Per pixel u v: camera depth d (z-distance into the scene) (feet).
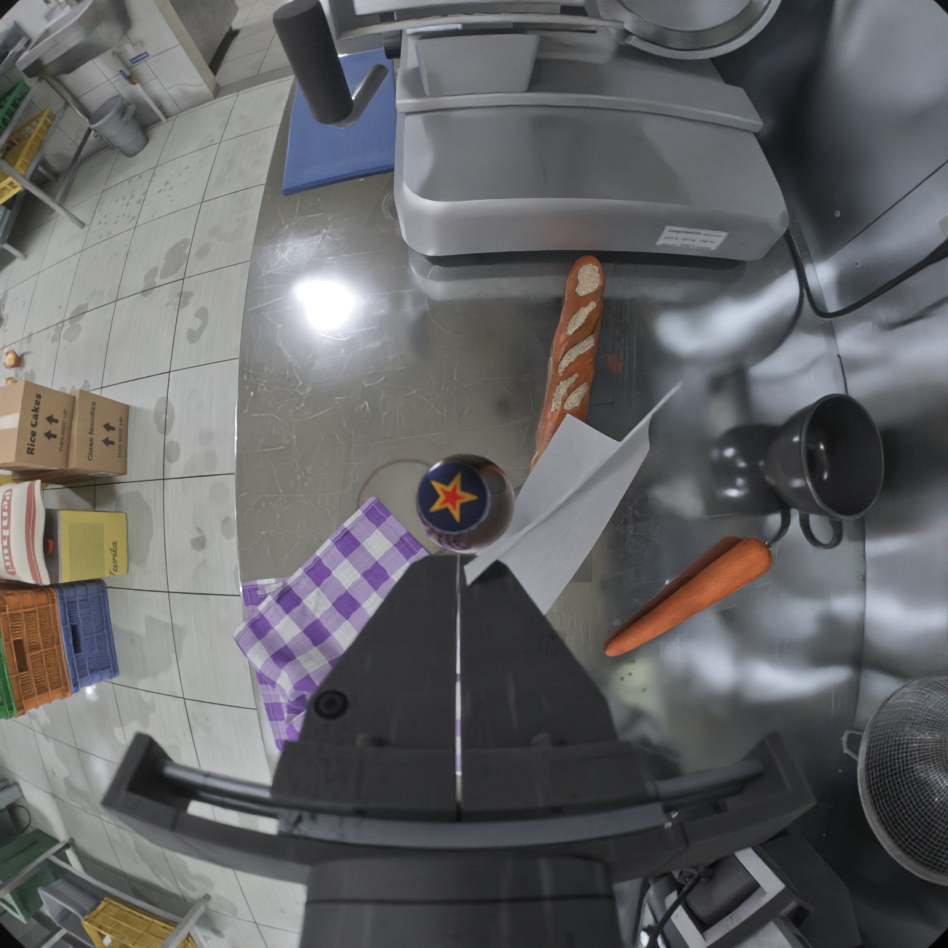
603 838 0.196
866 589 1.172
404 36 1.176
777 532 1.213
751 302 1.295
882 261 0.951
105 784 3.755
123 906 2.823
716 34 0.946
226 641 3.969
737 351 1.277
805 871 0.823
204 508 4.117
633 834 0.189
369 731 0.259
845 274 1.146
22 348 4.462
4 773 3.715
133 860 3.603
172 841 0.178
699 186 1.039
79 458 3.408
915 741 0.795
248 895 3.579
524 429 1.265
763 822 0.178
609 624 1.202
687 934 0.623
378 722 0.267
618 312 1.297
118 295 4.450
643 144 1.058
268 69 4.865
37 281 4.592
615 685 1.182
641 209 1.050
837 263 1.173
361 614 1.212
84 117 3.861
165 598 4.025
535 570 0.850
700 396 1.264
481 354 1.291
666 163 1.049
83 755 3.802
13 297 4.597
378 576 1.221
